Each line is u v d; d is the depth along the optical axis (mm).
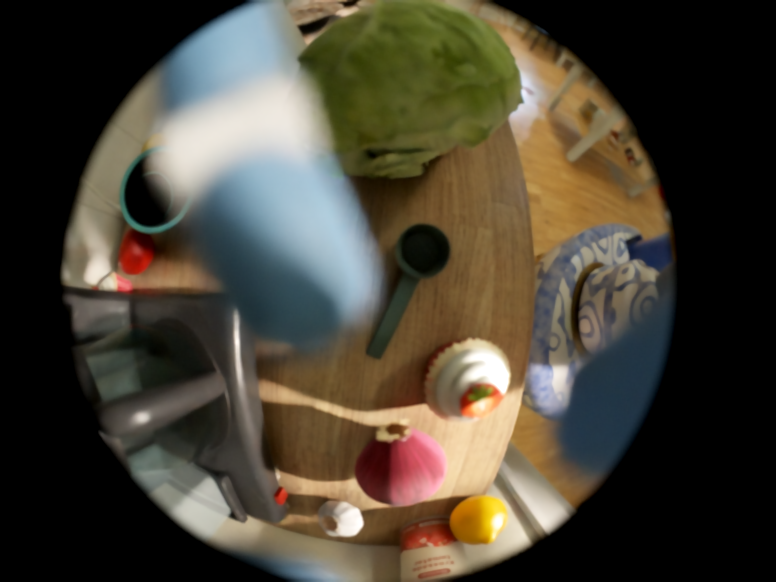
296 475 184
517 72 84
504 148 202
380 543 166
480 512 125
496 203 197
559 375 237
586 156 1088
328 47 75
